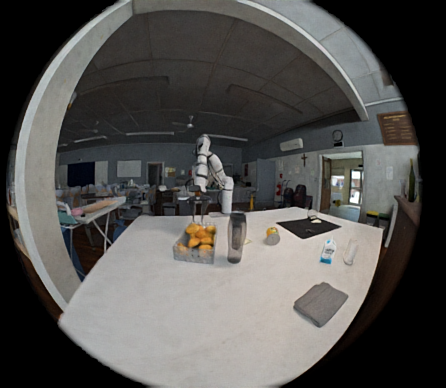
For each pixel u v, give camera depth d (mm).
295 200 3535
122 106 2650
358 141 1689
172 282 346
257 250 578
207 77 2044
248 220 1070
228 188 1148
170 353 91
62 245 303
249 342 129
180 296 287
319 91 1700
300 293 253
